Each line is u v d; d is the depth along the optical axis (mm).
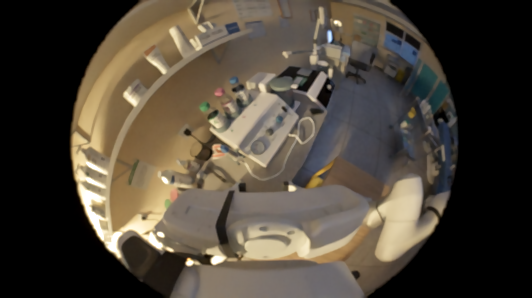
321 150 1335
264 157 460
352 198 72
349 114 1475
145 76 213
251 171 517
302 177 1236
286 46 845
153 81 259
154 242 230
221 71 530
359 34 1429
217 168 565
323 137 1412
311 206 81
